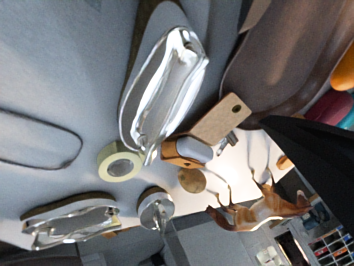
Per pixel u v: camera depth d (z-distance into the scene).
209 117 0.215
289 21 0.174
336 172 0.056
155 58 0.123
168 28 0.116
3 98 0.145
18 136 0.161
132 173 0.251
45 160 0.180
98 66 0.137
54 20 0.126
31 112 0.150
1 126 0.156
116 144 0.212
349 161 0.056
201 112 0.240
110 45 0.133
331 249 1.916
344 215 0.059
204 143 0.260
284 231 7.882
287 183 2.425
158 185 0.339
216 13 0.145
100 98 0.153
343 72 0.234
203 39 0.150
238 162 0.403
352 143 0.067
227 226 0.446
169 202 0.353
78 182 0.231
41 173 0.190
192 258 2.759
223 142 0.293
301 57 0.208
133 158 0.228
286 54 0.195
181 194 0.408
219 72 0.192
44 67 0.135
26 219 0.220
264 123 0.087
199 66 0.121
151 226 0.410
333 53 0.216
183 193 0.408
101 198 0.268
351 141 0.067
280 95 0.264
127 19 0.129
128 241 2.877
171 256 3.254
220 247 3.053
